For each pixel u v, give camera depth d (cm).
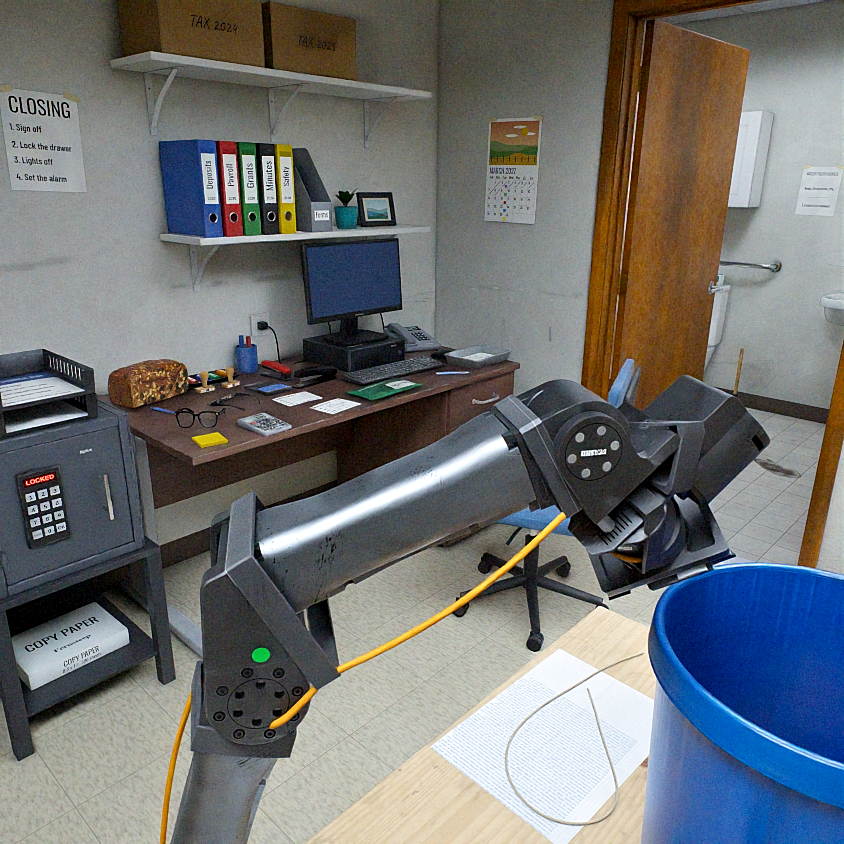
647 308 312.6
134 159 232.9
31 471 171.5
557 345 311.5
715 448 45.1
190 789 46.0
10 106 204.1
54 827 165.7
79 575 184.6
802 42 413.9
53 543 180.0
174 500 254.4
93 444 181.7
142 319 247.1
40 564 178.9
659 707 62.9
